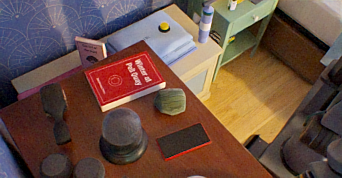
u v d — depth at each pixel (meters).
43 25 1.516
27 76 1.595
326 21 1.963
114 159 0.857
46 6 1.455
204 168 0.886
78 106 0.967
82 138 0.910
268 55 2.464
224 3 1.856
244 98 2.226
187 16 1.920
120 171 0.865
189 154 0.906
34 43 1.555
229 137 0.945
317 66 2.127
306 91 2.298
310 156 1.046
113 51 1.659
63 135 0.869
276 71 2.381
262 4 1.875
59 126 0.885
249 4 1.866
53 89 0.948
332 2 1.961
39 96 0.976
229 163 0.900
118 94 0.965
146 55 1.059
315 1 1.974
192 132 0.934
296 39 2.155
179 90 0.946
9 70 1.574
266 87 2.293
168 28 1.706
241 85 2.286
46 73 1.613
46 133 0.911
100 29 1.771
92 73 1.001
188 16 2.100
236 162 0.903
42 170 0.816
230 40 2.236
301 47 2.155
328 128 0.953
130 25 1.843
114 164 0.874
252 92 2.260
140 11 1.877
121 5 1.746
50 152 0.881
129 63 1.034
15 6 1.361
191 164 0.890
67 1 1.508
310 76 2.217
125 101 0.979
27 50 1.558
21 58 1.569
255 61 2.422
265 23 2.138
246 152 0.923
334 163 0.573
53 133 0.912
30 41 1.533
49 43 1.613
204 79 1.944
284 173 1.110
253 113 2.162
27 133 0.907
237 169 0.892
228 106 2.178
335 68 1.061
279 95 2.262
